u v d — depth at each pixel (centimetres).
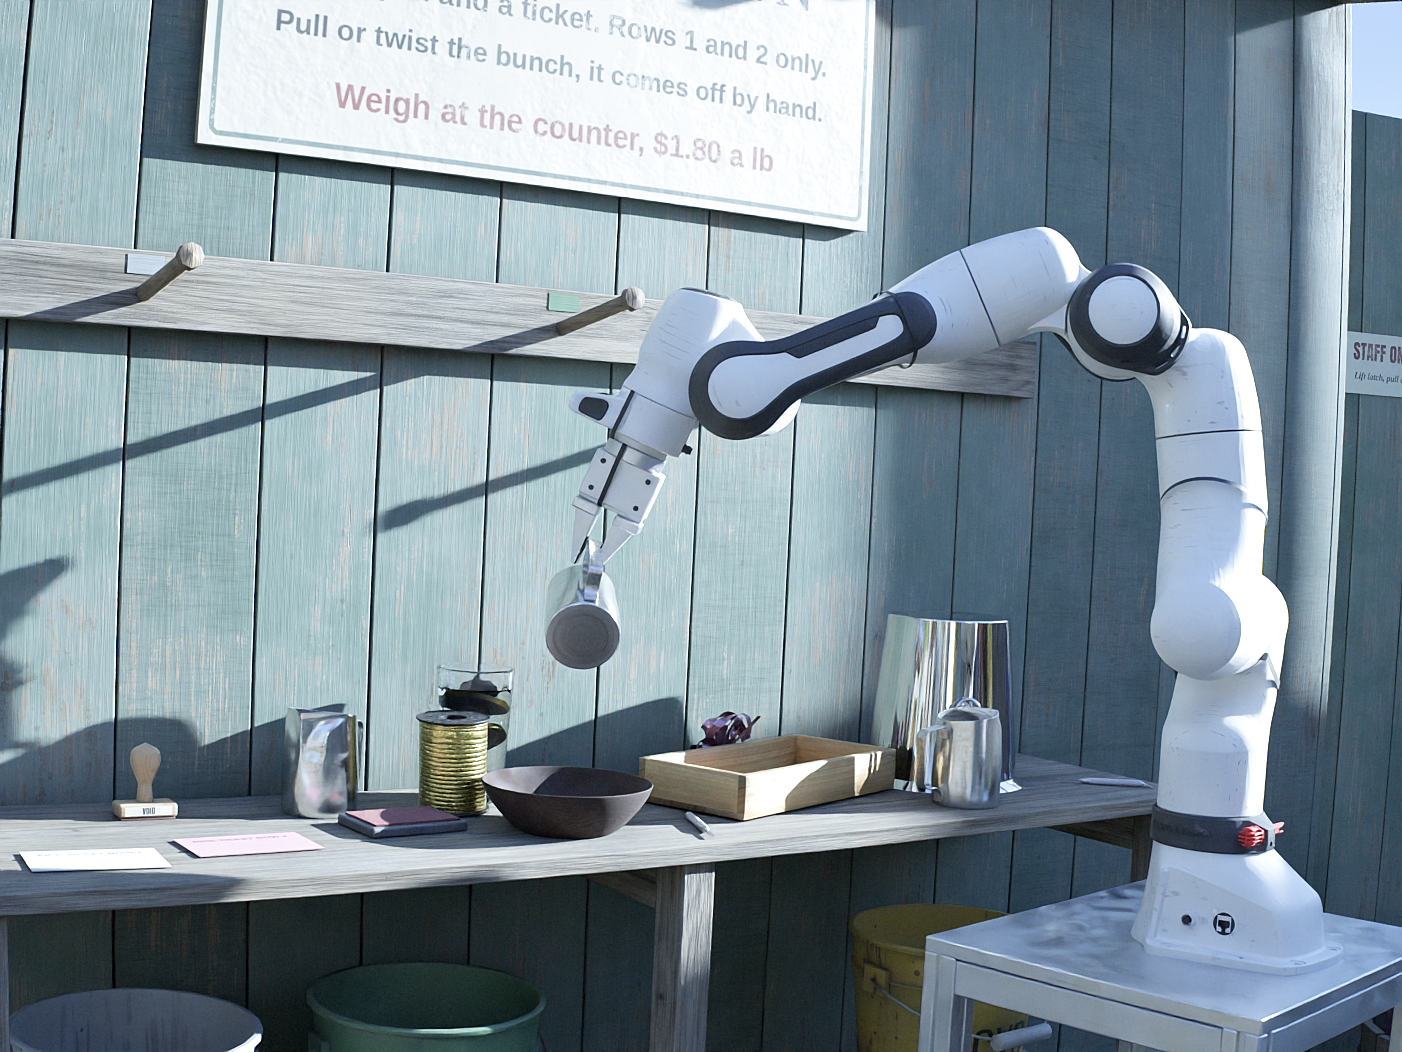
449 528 205.0
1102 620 263.5
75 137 179.2
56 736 181.1
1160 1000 160.7
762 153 224.5
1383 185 341.4
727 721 214.0
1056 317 184.0
